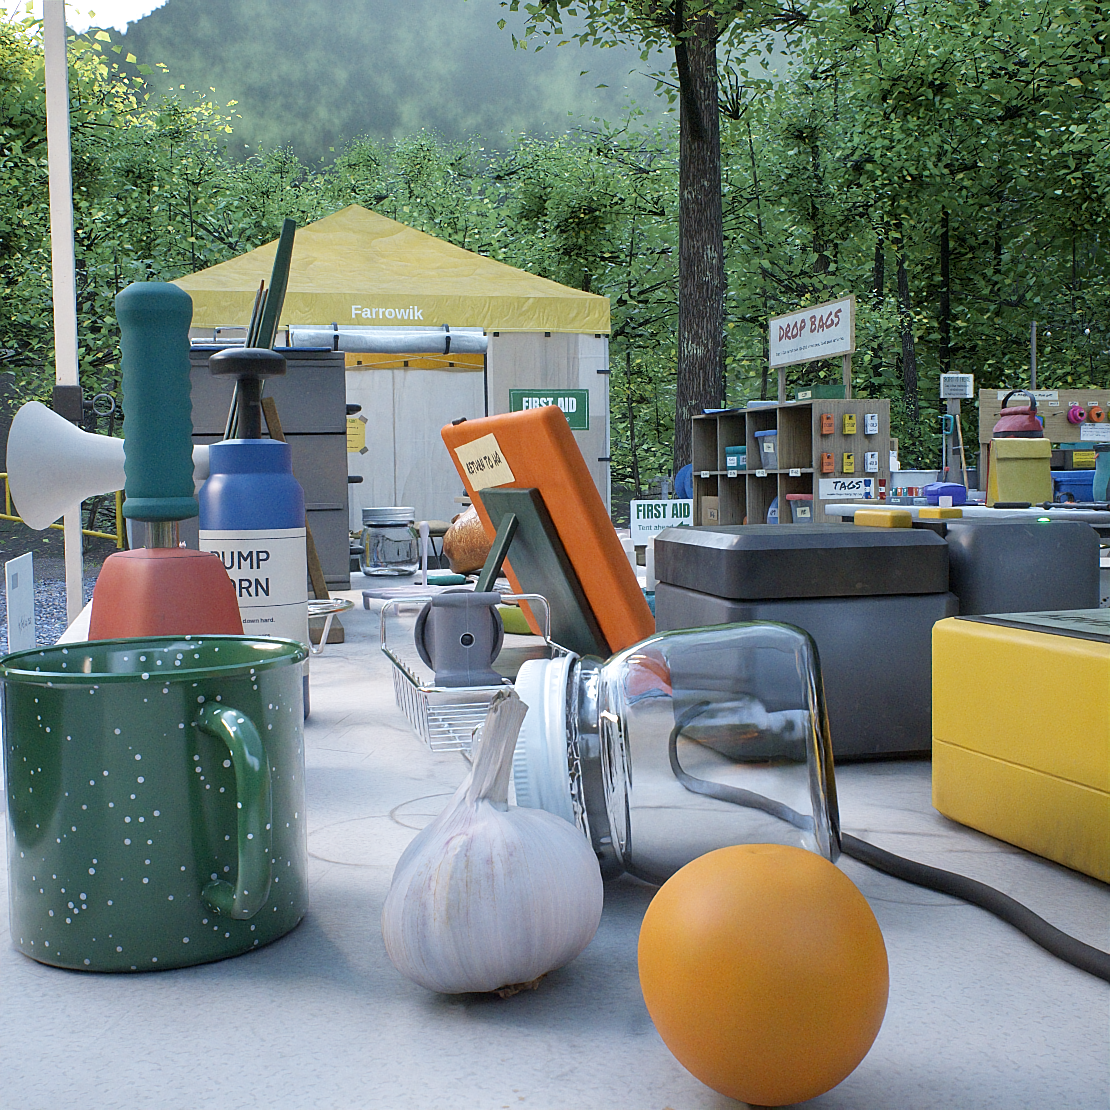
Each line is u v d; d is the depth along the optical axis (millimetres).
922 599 593
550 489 827
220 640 430
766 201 18461
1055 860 430
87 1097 283
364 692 824
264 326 1051
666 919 266
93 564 14018
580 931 327
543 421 781
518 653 950
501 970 318
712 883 263
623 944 371
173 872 353
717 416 7788
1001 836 454
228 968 357
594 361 9174
